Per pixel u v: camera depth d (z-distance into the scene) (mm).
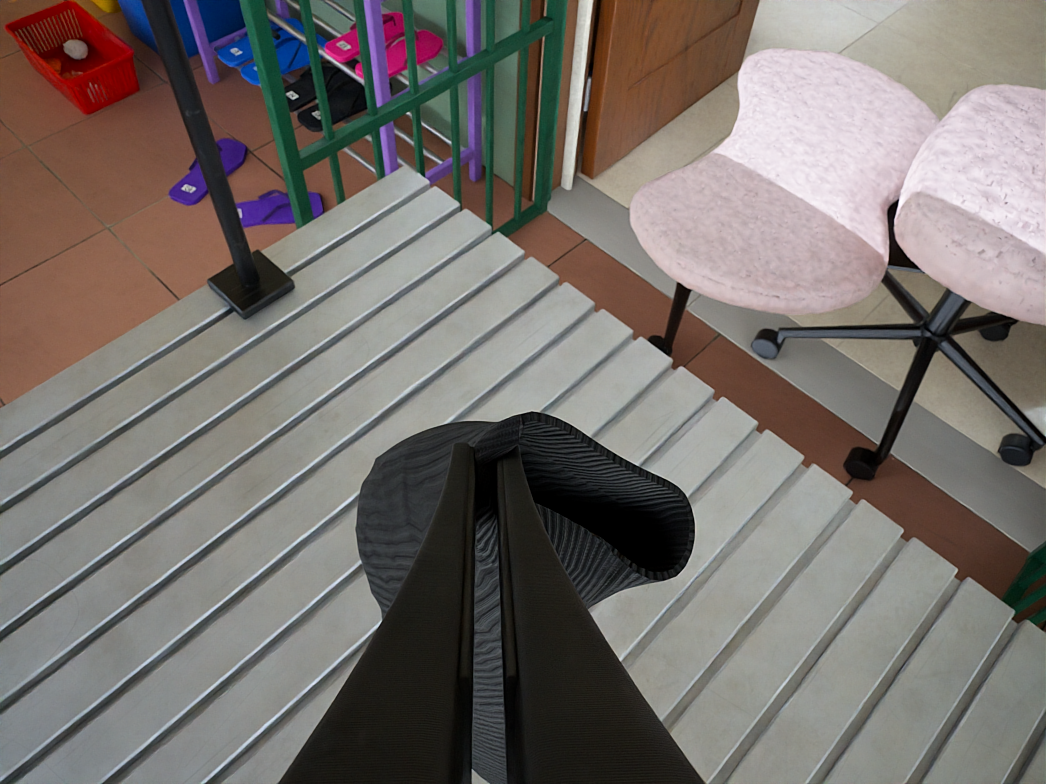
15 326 1782
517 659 100
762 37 2505
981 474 1646
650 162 2157
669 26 1941
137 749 569
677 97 2189
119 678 595
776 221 1430
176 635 614
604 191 2088
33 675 595
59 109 2204
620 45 1823
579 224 2017
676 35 1992
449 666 97
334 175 1425
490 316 801
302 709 598
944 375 1786
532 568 120
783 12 2588
